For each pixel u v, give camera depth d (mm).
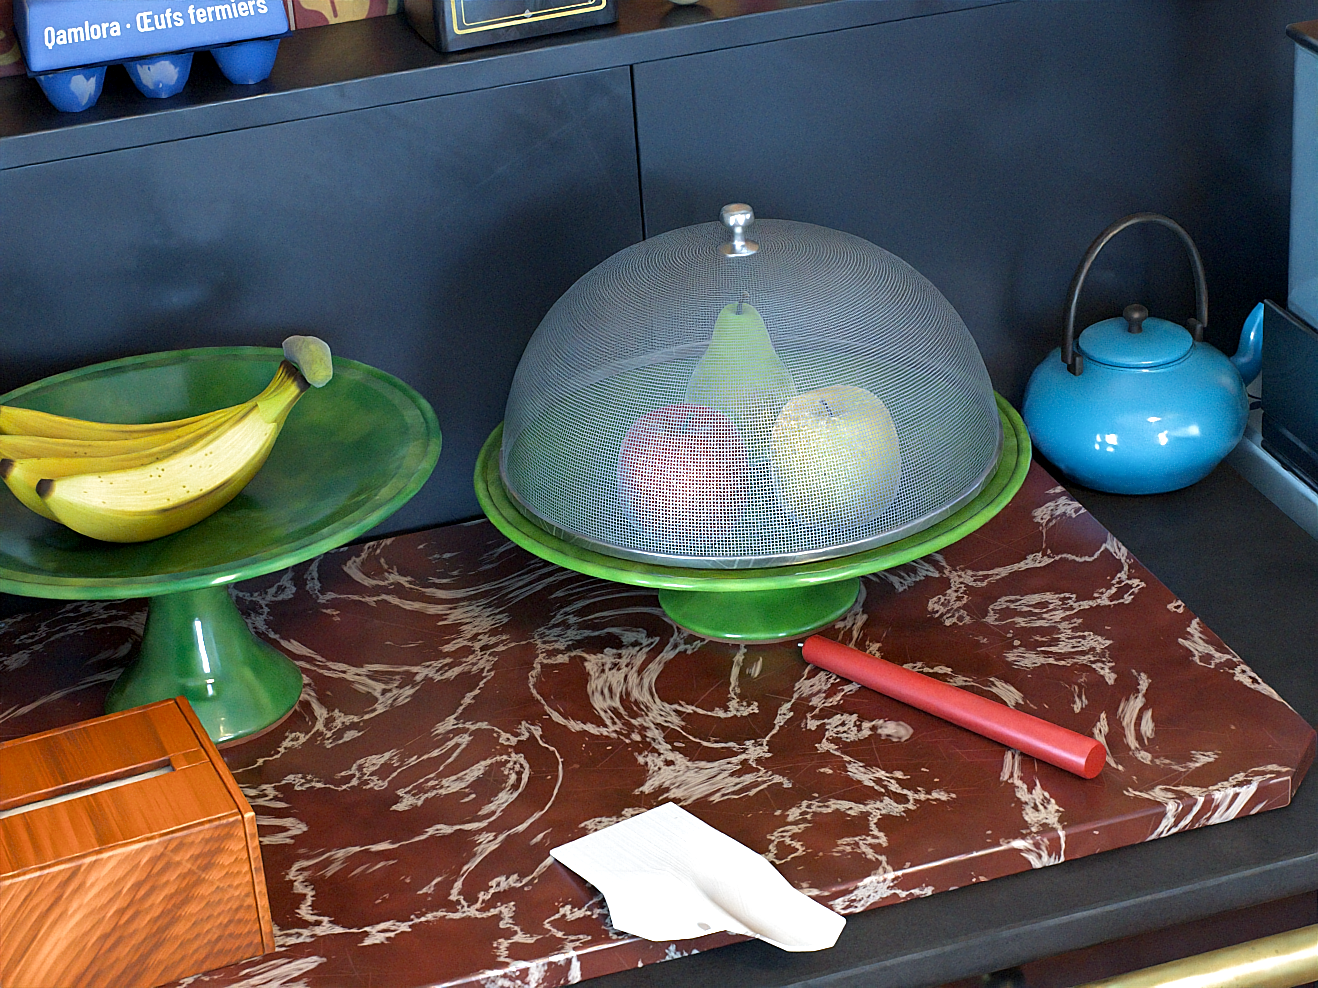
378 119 1724
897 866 1470
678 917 1416
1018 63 1836
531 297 1801
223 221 1721
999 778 1536
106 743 1468
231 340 1753
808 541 1645
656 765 1570
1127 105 1872
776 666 1655
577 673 1663
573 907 1457
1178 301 1945
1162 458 1812
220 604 1621
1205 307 1864
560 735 1604
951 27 1811
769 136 1805
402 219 1754
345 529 1500
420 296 1779
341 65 1728
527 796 1551
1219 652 1635
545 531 1618
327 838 1528
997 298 1902
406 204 1751
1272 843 1500
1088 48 1846
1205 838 1508
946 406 1592
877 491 1641
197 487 1564
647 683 1648
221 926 1420
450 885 1481
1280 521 1810
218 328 1748
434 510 1842
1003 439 1662
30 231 1688
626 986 1429
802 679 1640
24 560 1541
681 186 1801
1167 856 1496
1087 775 1522
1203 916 1485
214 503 1579
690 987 1425
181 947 1416
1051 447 1842
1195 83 1880
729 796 1538
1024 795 1519
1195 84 1881
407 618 1734
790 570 1559
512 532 1615
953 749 1564
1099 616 1680
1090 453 1822
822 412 1658
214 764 1445
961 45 1819
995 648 1656
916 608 1703
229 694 1619
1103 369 1832
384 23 1796
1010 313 1910
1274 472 1894
